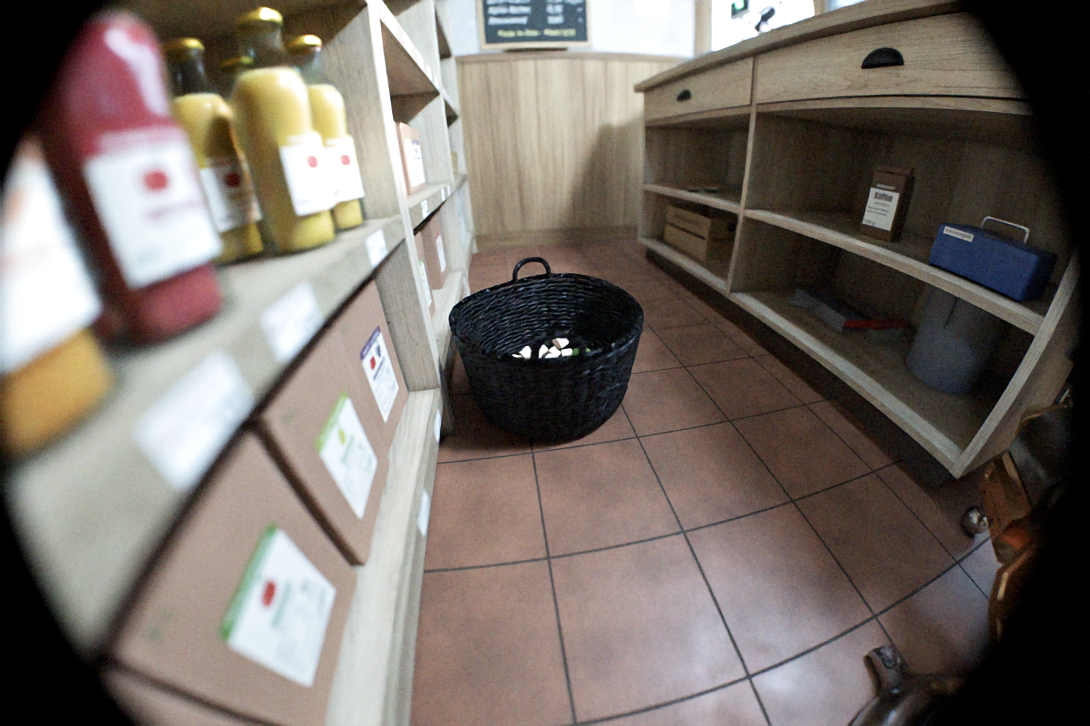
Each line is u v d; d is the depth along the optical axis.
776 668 0.341
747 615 0.412
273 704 0.187
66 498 0.068
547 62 1.744
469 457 0.733
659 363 1.004
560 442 0.758
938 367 0.602
